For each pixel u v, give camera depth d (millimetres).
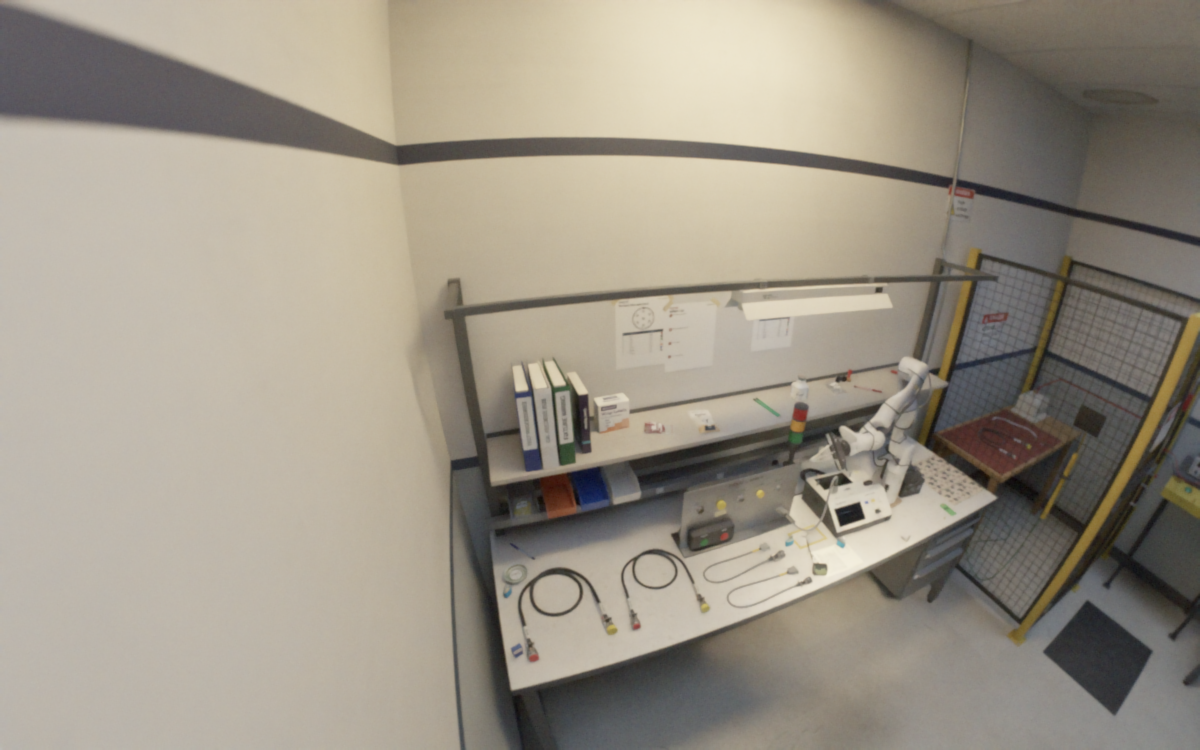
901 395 1612
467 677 1000
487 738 1003
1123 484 1488
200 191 254
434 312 1373
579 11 1125
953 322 2316
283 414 383
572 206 1390
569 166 1331
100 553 139
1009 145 1964
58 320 130
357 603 473
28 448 108
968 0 1221
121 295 175
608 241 1484
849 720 1774
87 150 140
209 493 244
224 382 284
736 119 1443
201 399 251
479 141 1203
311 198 496
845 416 2210
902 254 1990
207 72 244
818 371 2102
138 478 178
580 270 1493
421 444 1107
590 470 1768
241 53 291
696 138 1428
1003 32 1409
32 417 112
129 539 161
